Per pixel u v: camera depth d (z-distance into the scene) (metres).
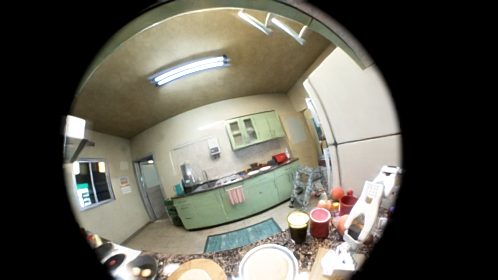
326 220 0.181
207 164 2.088
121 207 1.174
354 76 0.120
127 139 1.871
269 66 1.301
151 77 0.840
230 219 1.497
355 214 0.089
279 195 1.581
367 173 0.169
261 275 0.146
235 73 1.391
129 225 1.163
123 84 0.631
